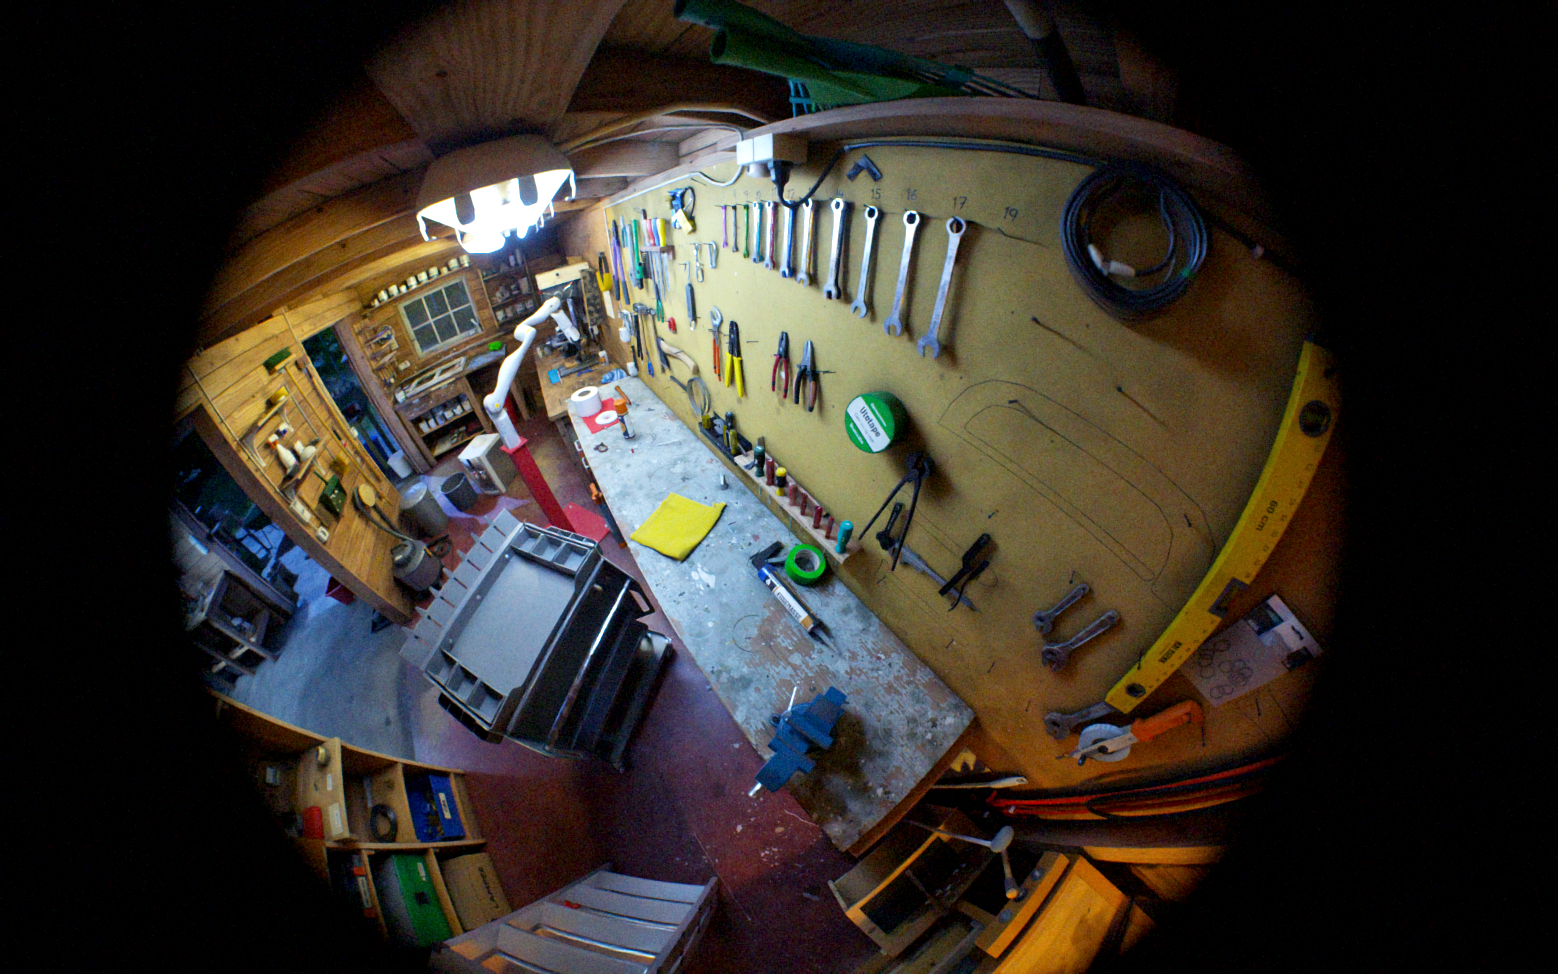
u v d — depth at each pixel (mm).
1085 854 393
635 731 1405
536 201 319
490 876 668
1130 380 238
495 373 3352
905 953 471
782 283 650
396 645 1490
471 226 304
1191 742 195
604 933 396
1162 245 144
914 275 417
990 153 233
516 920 309
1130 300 178
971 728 680
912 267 412
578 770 1218
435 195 215
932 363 468
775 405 890
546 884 747
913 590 733
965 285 363
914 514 640
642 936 411
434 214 279
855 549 830
